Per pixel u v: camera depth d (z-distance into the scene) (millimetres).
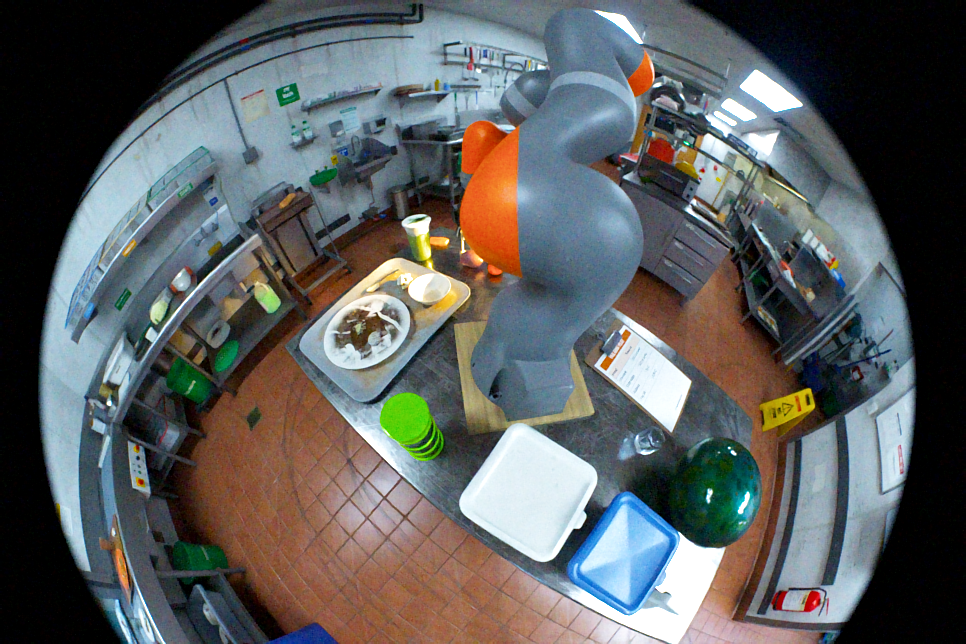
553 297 320
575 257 231
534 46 1511
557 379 412
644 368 615
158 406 1090
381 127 1573
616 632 891
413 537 1197
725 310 2052
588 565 340
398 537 1193
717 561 369
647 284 2109
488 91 2009
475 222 254
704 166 3243
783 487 1020
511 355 432
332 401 575
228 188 971
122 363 608
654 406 565
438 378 603
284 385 1595
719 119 1847
